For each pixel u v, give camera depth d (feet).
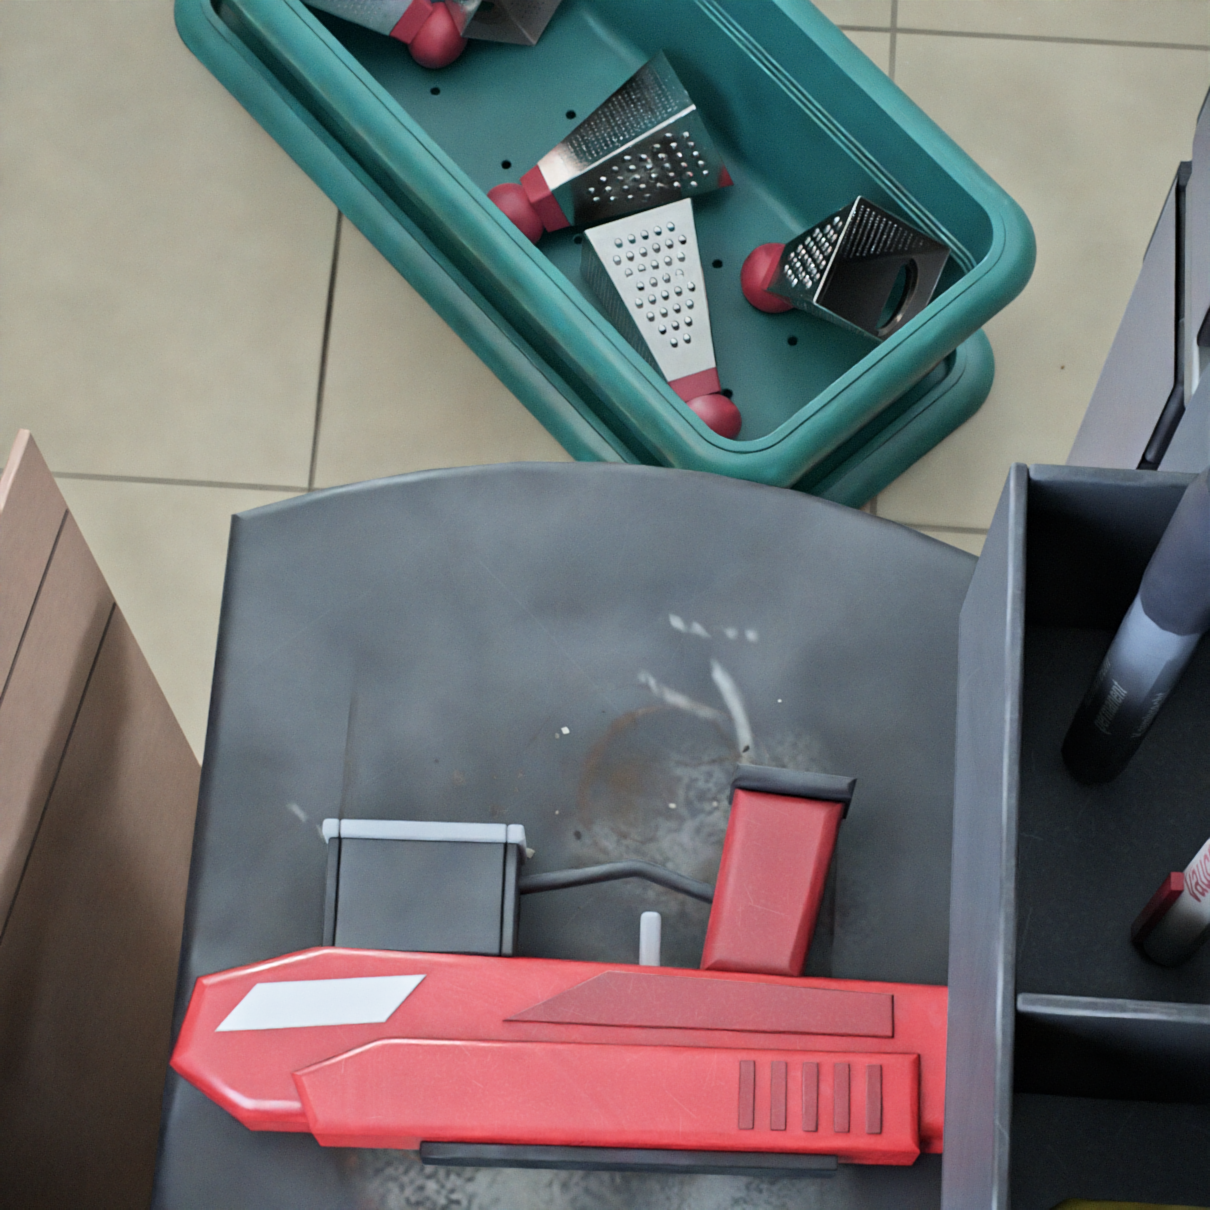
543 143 5.444
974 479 5.255
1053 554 1.680
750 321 5.325
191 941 3.144
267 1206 3.049
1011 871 1.501
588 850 3.169
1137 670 1.555
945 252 5.009
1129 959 1.735
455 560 3.278
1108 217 5.420
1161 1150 1.699
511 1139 2.935
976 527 5.225
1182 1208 1.538
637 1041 2.970
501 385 5.320
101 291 5.386
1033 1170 1.696
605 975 2.984
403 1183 3.056
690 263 5.175
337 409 5.307
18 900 3.324
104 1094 4.019
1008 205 4.832
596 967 3.001
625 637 3.247
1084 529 1.639
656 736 3.210
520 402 5.309
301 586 3.269
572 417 5.249
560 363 5.327
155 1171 3.079
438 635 3.249
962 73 5.518
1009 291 4.805
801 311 5.331
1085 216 5.421
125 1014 4.024
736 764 3.079
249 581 3.271
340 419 5.301
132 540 5.228
